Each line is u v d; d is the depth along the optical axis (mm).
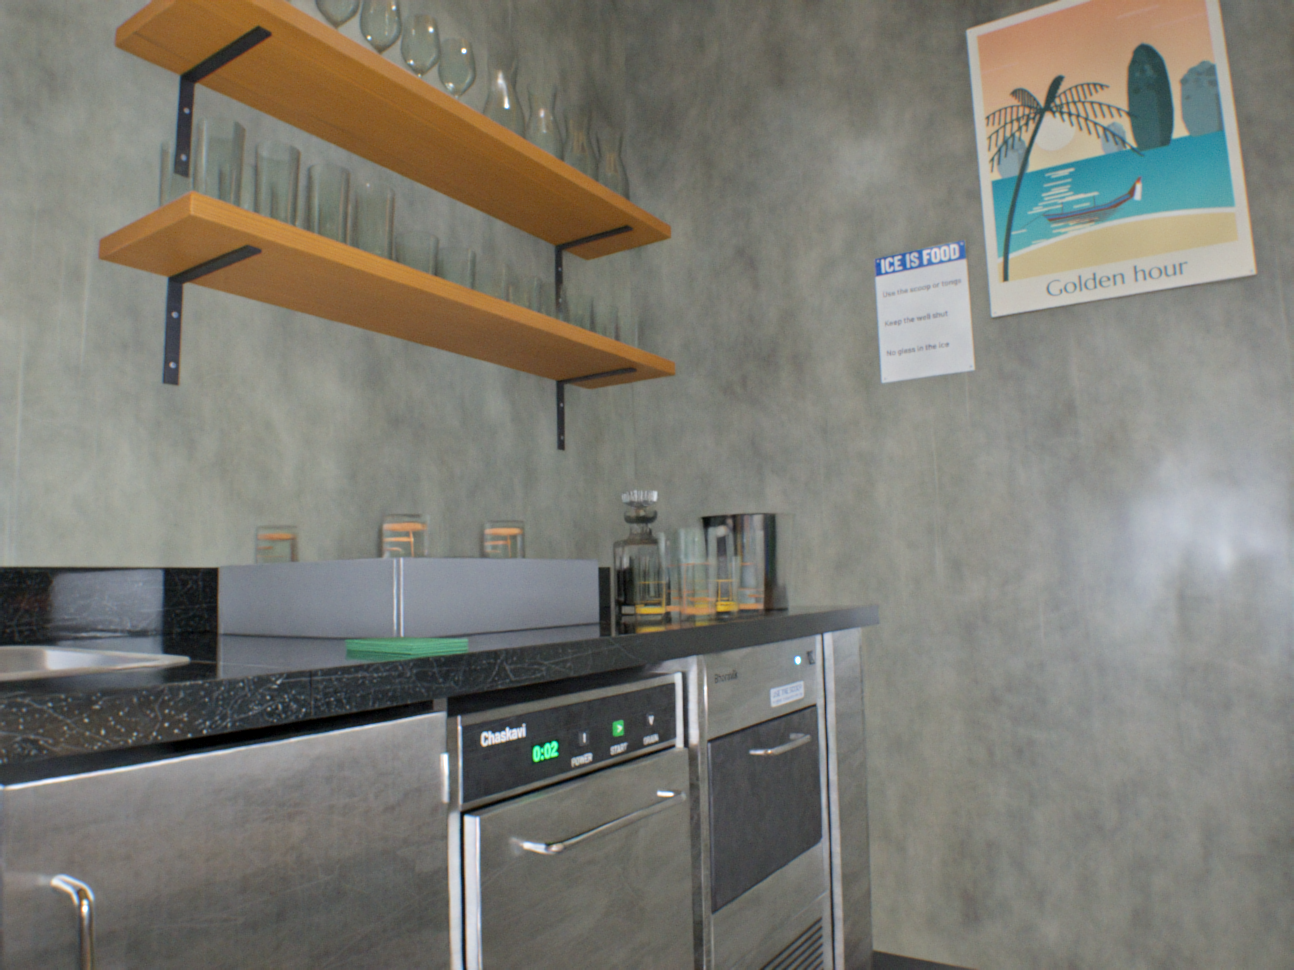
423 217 1826
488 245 1987
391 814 791
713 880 1326
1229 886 1596
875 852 1972
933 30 2036
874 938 1957
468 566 1163
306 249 1271
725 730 1395
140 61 1336
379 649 883
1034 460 1851
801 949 1568
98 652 902
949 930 1870
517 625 1233
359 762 767
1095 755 1743
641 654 1110
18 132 1181
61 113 1232
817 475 2119
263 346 1491
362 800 766
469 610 1158
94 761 722
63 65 1237
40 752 539
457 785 915
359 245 1680
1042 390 1852
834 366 2115
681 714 1290
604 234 2108
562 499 2140
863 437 2063
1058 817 1771
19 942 533
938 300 1983
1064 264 1832
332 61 1372
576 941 1018
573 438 2195
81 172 1252
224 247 1242
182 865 628
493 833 922
